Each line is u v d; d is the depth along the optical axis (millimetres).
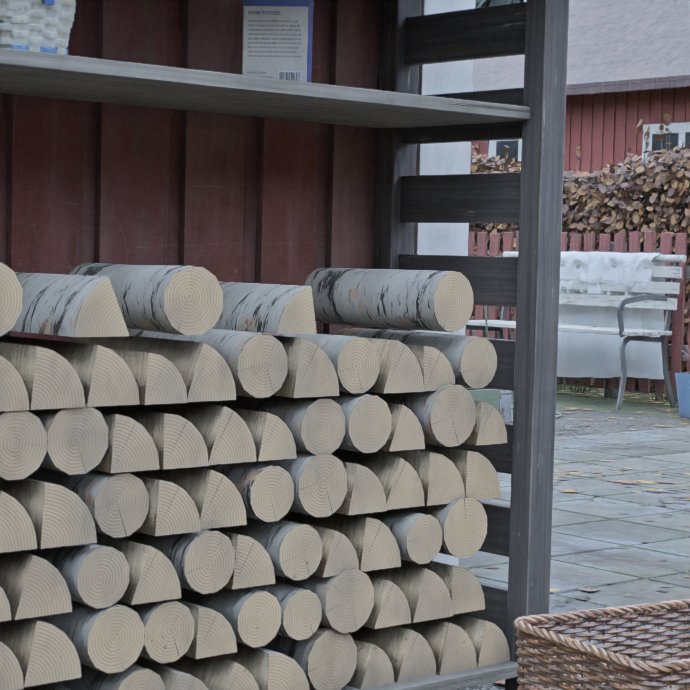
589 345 10196
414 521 2842
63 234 2837
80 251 2883
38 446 2365
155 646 2518
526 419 2984
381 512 2909
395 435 2815
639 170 10786
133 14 2903
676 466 6894
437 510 2913
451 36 3136
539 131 2949
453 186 3139
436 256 3176
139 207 2934
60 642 2415
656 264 9803
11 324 2332
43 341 2533
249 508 2632
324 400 2705
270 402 2761
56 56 2340
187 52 2982
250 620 2638
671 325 10914
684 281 9785
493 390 8234
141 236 2940
